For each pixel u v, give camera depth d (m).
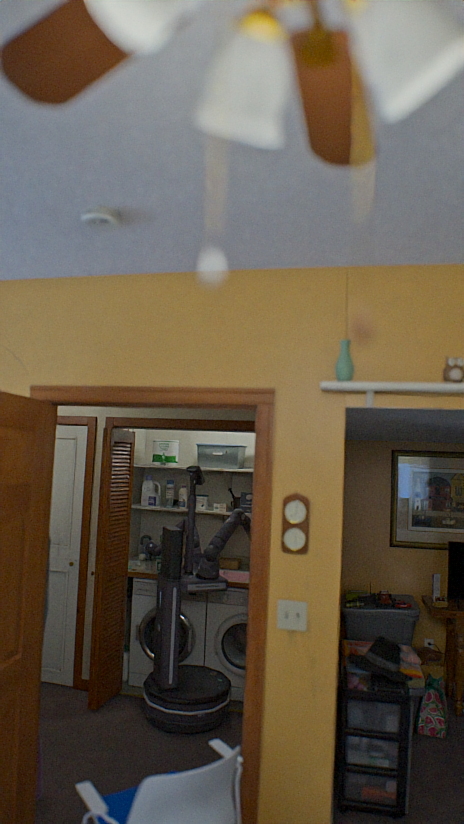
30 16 0.926
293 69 0.776
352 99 0.811
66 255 2.110
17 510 2.060
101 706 3.580
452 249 1.879
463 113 1.143
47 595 2.465
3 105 1.185
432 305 2.010
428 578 4.147
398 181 1.448
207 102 0.626
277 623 2.009
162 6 0.507
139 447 4.724
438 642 4.080
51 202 1.661
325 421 2.053
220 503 4.313
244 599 3.797
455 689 3.648
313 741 1.939
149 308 2.262
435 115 1.158
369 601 3.906
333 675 1.949
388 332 2.036
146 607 3.957
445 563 4.131
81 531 3.933
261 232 1.827
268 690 1.994
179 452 4.785
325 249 1.945
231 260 2.098
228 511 4.319
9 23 0.942
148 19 0.499
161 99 1.154
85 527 3.930
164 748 3.082
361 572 4.262
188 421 3.841
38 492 2.211
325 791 1.910
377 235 1.802
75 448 4.028
